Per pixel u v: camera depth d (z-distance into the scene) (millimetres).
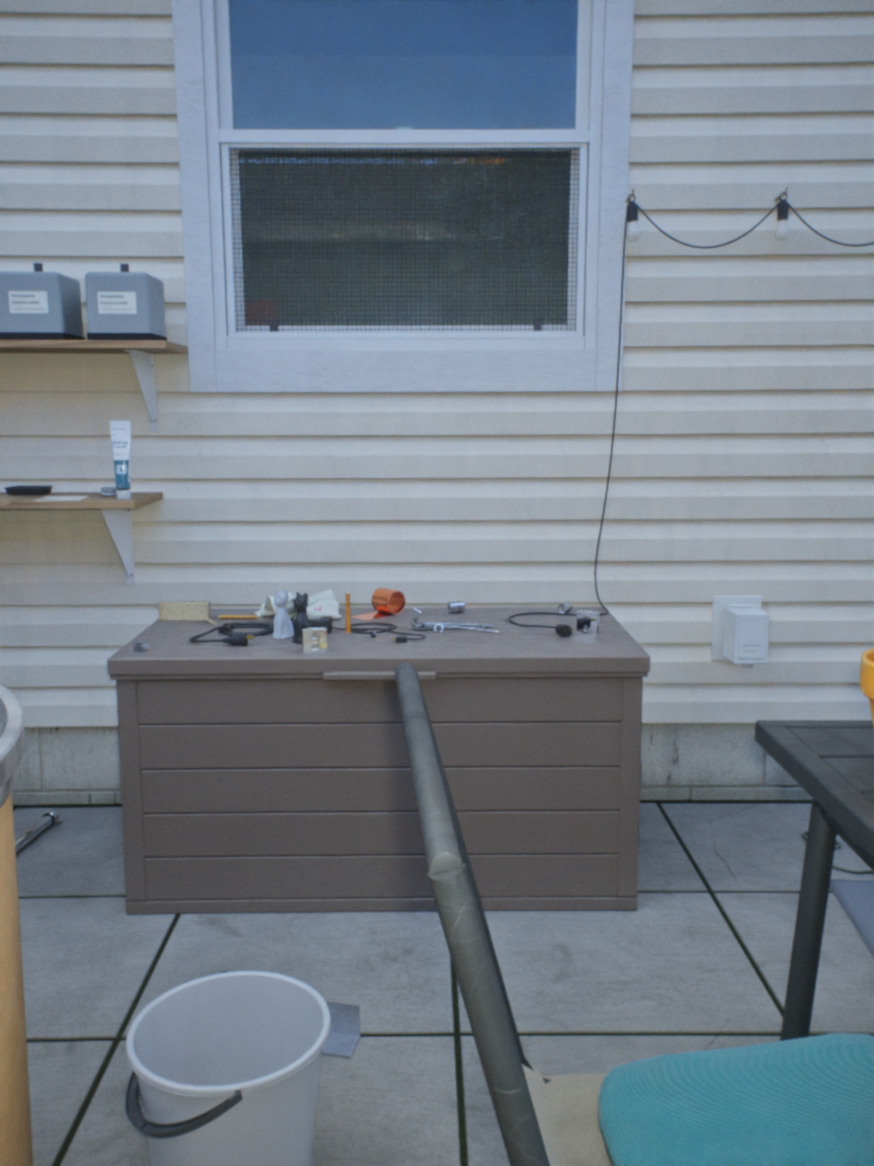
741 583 2824
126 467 2551
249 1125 1360
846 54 2614
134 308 2501
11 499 2544
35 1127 1627
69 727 2900
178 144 2634
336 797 2252
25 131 2630
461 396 2750
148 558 2801
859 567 2829
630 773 2245
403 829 2265
